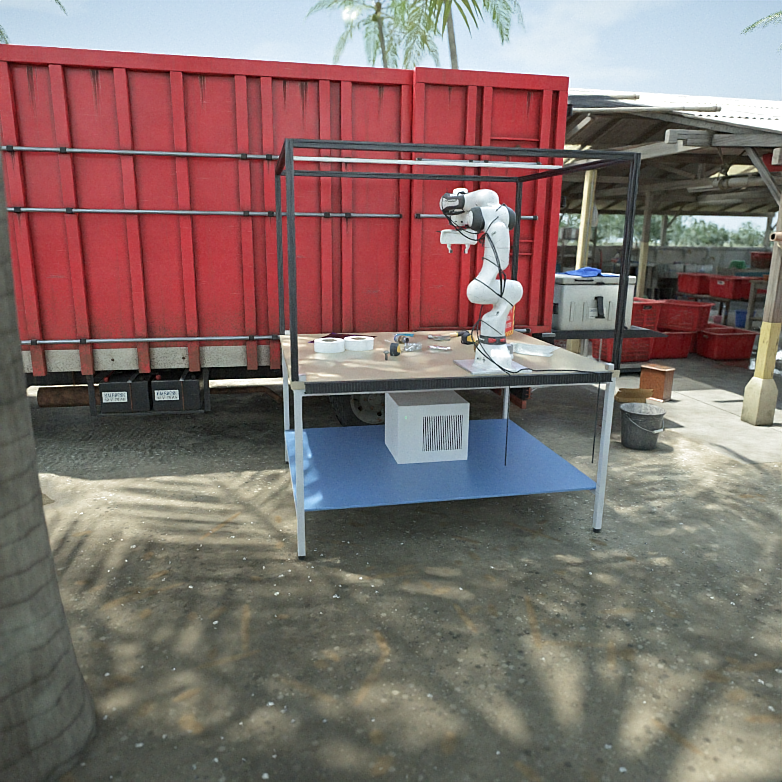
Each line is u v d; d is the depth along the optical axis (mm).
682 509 3351
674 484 3688
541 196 4051
